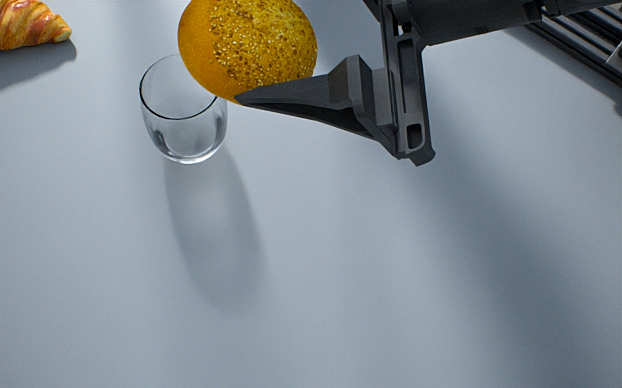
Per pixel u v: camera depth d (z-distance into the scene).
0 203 0.740
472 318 0.694
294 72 0.475
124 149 0.763
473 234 0.727
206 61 0.463
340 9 0.831
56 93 0.789
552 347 0.683
